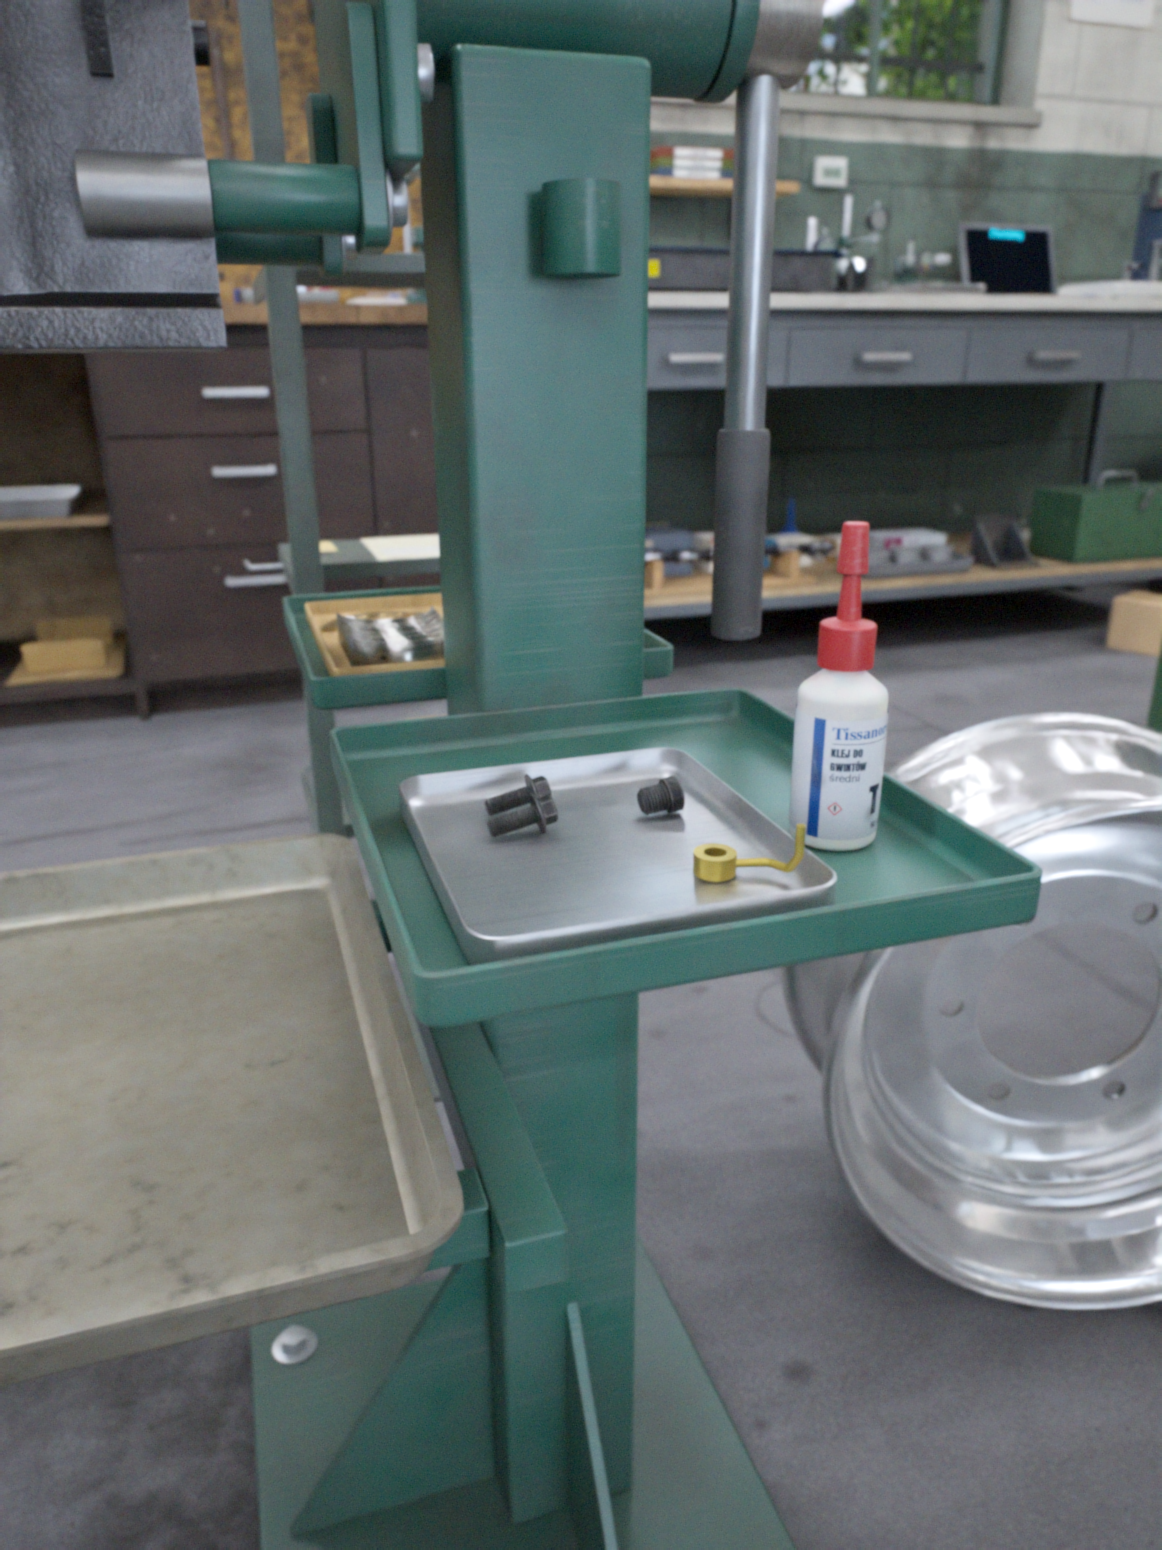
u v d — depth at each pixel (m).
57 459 2.787
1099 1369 0.892
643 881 0.405
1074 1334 0.924
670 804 0.458
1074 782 0.914
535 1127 0.654
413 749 0.549
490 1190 0.521
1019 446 3.676
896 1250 1.013
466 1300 0.735
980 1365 0.897
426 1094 0.533
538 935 0.343
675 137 3.028
